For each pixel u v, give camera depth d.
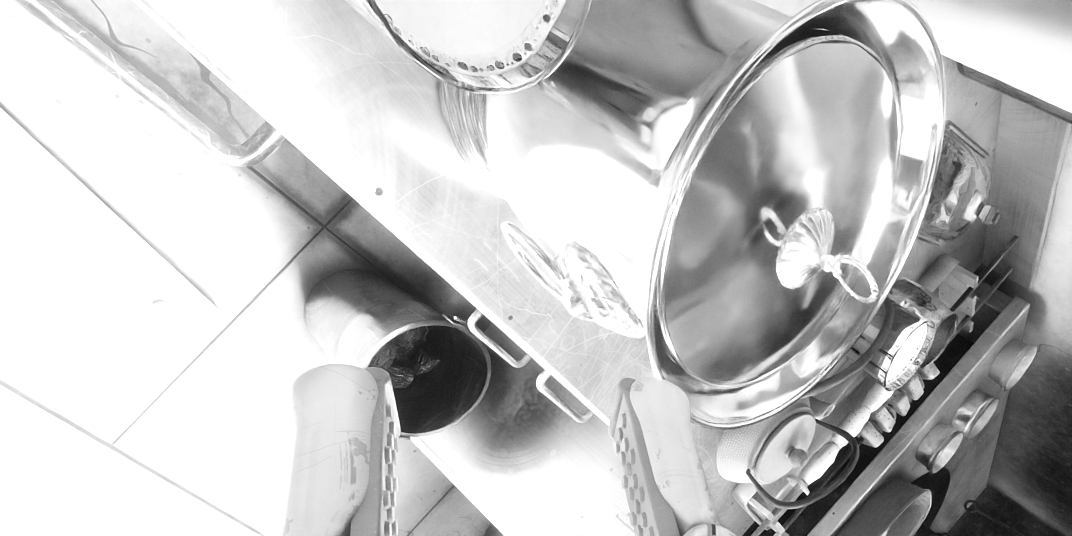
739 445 0.706
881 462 1.024
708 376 0.332
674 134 0.244
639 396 0.120
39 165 0.784
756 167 0.260
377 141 0.331
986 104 0.754
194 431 1.101
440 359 1.222
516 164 0.303
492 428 1.214
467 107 0.337
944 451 1.121
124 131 0.828
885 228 0.375
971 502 1.762
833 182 0.297
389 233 1.136
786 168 0.270
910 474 1.145
